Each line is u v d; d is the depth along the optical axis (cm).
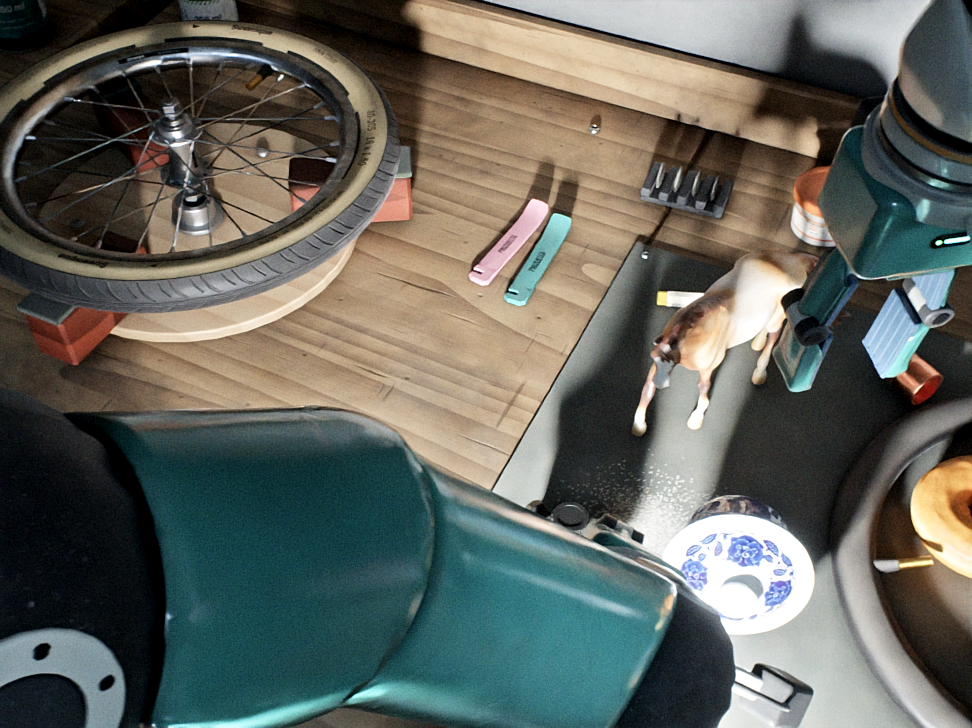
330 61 107.0
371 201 95.1
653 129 117.6
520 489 87.1
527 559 31.8
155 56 109.4
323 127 117.9
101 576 20.5
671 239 106.4
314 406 29.1
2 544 19.2
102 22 132.0
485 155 114.8
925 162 44.3
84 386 94.5
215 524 23.2
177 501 22.9
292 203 104.1
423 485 27.9
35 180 112.1
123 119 108.4
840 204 49.0
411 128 117.8
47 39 127.4
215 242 104.7
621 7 114.4
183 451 24.0
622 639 35.9
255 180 110.6
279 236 90.7
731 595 74.7
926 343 97.2
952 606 80.5
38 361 96.3
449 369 95.7
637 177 112.4
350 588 25.3
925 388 93.1
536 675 32.5
